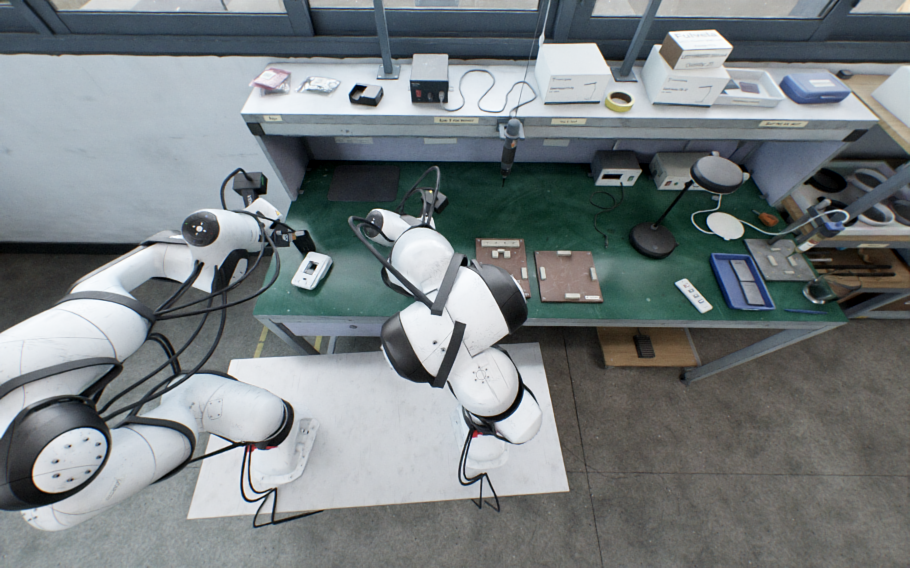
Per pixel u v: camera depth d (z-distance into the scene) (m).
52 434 0.375
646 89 1.019
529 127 0.984
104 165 1.488
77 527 1.383
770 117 0.955
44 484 0.364
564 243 1.167
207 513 0.900
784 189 1.206
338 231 1.189
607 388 1.679
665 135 1.002
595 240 1.174
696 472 1.494
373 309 1.033
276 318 1.041
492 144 1.309
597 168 1.294
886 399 1.658
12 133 1.352
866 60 1.083
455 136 1.015
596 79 0.922
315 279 1.059
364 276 1.094
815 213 1.005
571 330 1.838
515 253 1.132
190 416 0.602
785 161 1.204
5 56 1.100
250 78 1.153
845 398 1.660
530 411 0.675
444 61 0.980
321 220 1.215
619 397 1.657
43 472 0.363
